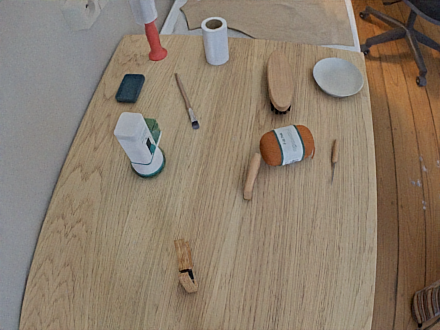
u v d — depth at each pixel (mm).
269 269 511
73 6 535
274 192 572
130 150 524
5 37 409
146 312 491
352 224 534
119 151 634
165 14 1120
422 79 1563
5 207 479
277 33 977
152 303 497
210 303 493
